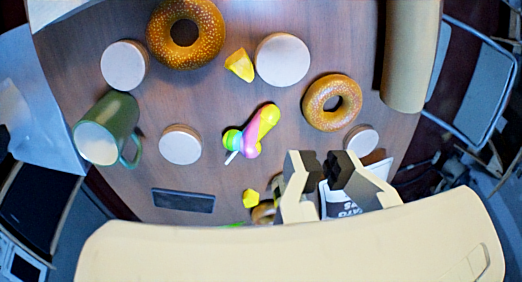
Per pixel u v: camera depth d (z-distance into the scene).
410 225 0.060
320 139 0.383
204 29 0.212
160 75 0.271
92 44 0.216
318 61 0.285
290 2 0.227
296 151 0.104
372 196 0.091
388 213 0.066
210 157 0.381
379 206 0.079
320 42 0.266
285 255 0.053
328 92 0.283
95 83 0.256
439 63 0.593
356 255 0.053
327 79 0.281
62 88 0.244
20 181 0.629
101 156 0.250
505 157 1.103
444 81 1.154
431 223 0.060
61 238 0.942
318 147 0.396
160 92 0.288
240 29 0.246
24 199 0.634
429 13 0.159
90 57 0.228
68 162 0.387
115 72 0.234
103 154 0.254
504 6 0.540
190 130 0.326
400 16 0.189
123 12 0.201
